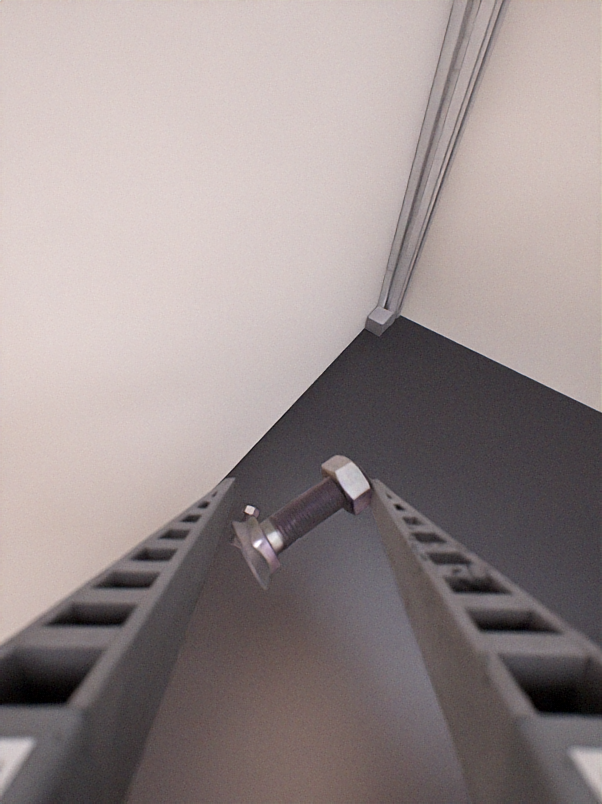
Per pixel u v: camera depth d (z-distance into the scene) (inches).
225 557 15.88
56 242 5.62
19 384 6.46
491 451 18.19
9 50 4.13
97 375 7.76
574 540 15.59
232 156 7.40
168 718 12.87
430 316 22.49
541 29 10.87
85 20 4.50
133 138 5.68
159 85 5.56
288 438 19.21
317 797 11.59
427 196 15.54
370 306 22.02
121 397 8.75
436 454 18.24
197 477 15.30
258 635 14.14
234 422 15.17
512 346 19.91
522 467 17.62
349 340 22.52
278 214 9.67
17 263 5.36
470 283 18.80
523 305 17.67
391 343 22.86
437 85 12.45
